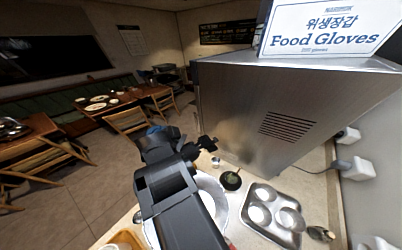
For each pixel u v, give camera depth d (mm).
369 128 481
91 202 1167
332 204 433
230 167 599
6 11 1271
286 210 418
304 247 365
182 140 281
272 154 378
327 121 224
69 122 1766
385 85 156
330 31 211
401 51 382
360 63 189
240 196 489
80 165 1529
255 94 263
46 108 1755
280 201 468
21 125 1156
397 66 165
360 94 175
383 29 197
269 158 401
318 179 533
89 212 1099
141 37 2396
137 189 130
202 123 477
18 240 959
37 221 1058
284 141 314
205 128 488
